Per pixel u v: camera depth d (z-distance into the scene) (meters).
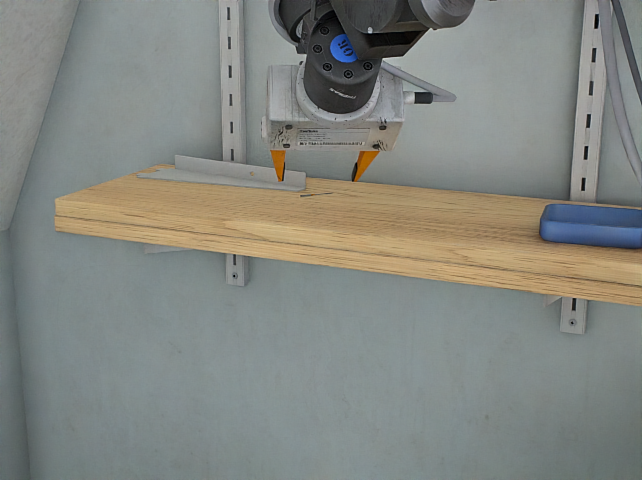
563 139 0.974
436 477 1.129
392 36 0.684
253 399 1.205
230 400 1.219
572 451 1.054
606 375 1.018
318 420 1.174
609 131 0.954
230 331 1.193
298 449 1.197
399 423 1.131
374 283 1.098
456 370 1.085
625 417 1.021
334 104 0.726
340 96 0.713
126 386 1.281
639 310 0.987
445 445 1.114
